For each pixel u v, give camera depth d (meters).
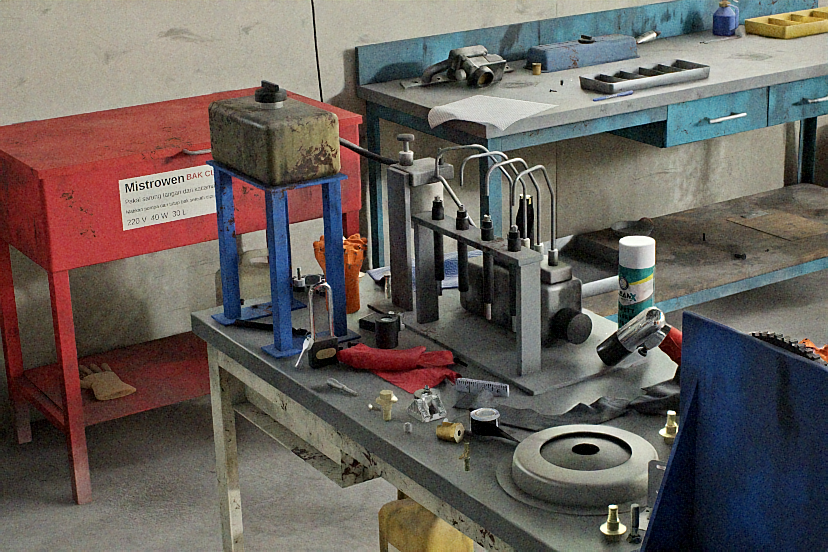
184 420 4.542
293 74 4.733
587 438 2.266
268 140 2.580
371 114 4.837
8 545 3.854
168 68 4.506
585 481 2.132
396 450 2.338
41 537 3.888
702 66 4.808
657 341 2.533
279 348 2.707
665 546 1.983
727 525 1.944
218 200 2.800
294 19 4.686
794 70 4.874
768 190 5.990
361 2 4.797
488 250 2.556
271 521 3.933
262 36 4.643
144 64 4.462
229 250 2.827
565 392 2.511
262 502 4.033
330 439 2.568
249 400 2.934
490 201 4.382
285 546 3.807
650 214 5.687
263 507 4.006
